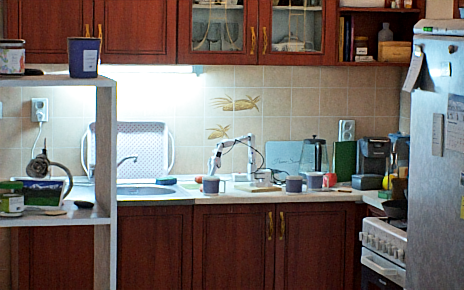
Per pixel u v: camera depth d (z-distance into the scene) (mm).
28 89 5932
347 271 5832
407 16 6257
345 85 6326
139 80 6060
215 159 5772
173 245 5615
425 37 4287
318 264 5799
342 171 6195
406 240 4549
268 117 6244
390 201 5007
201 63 5809
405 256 4556
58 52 5642
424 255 4306
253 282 5729
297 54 5927
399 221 5004
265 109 6235
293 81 6255
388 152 6059
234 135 6210
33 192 3328
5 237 5982
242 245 5696
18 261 5462
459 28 4034
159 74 6082
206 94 6151
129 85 6051
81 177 6036
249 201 5646
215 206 5637
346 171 6211
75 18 5647
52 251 5481
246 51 5859
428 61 4260
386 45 6118
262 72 6210
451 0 5780
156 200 5538
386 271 4648
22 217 3186
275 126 6258
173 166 6150
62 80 3131
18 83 3105
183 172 6166
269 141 6255
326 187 5866
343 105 6335
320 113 6310
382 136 6407
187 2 5761
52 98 5965
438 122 4155
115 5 5685
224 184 5675
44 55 5624
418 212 4364
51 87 5958
